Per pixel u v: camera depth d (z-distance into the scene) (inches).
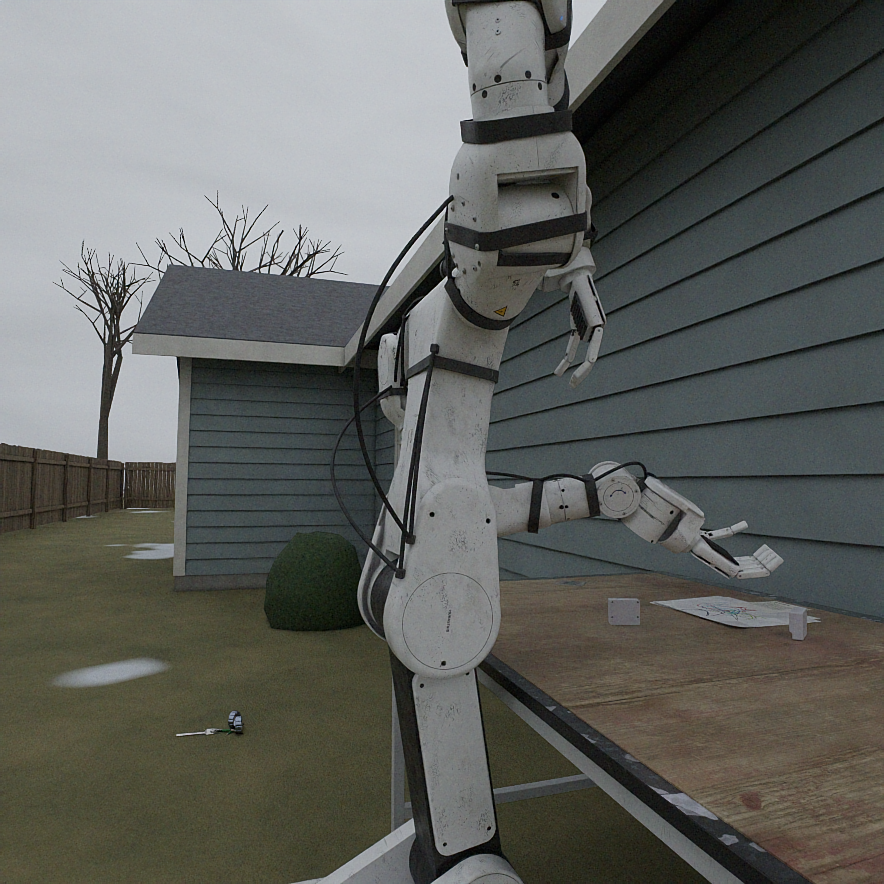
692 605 52.68
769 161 61.99
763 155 62.88
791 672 33.58
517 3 24.05
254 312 253.99
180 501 228.44
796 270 58.73
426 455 32.72
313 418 247.18
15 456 448.95
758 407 63.06
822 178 55.99
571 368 101.84
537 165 25.08
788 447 59.44
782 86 60.32
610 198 91.41
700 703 29.08
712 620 46.99
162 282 268.49
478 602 31.04
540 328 112.59
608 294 91.15
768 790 20.42
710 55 70.19
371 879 34.69
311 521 243.87
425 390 31.51
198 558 229.31
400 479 35.48
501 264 26.60
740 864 16.83
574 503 40.27
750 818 18.68
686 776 21.66
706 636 42.05
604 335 92.01
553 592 59.63
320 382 248.70
